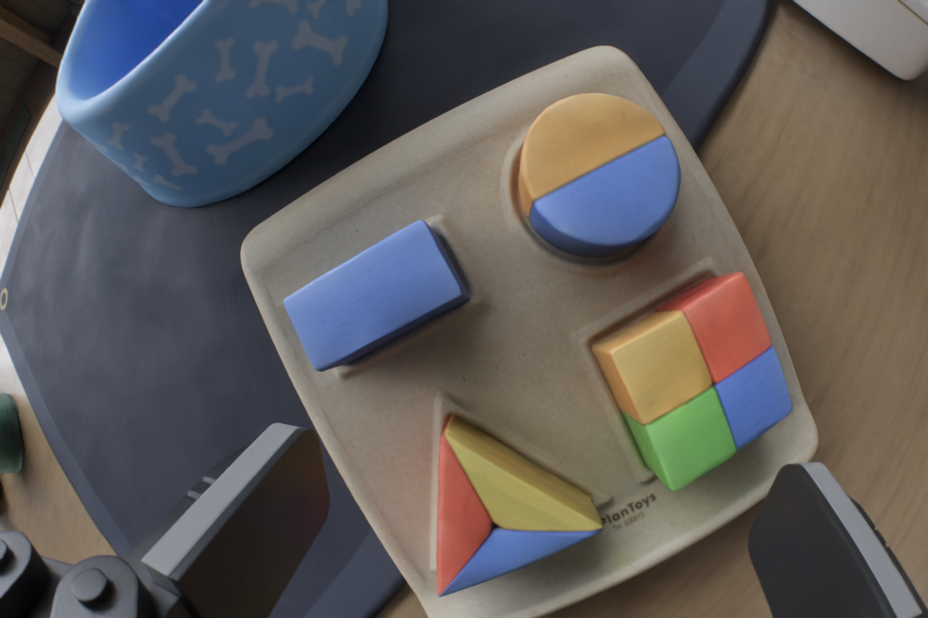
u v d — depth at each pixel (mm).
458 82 169
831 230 135
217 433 178
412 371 144
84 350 204
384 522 144
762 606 127
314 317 121
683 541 120
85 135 129
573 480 136
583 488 136
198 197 181
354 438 146
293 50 139
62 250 217
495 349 141
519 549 115
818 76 138
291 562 59
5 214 257
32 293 226
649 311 135
